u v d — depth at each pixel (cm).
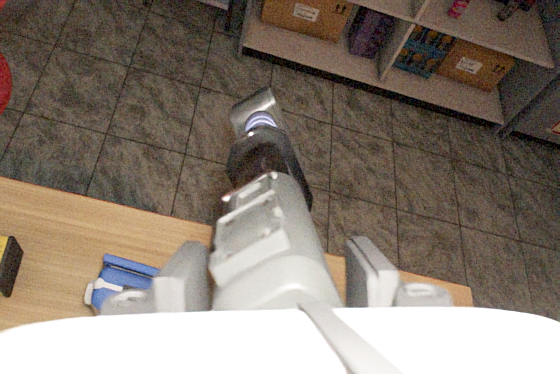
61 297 60.7
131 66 194.6
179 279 10.8
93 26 199.3
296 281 12.0
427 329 6.0
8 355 5.7
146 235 67.7
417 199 201.6
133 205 165.7
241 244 13.5
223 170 182.5
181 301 10.7
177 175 176.1
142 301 9.9
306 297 12.0
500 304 187.3
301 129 202.9
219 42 214.5
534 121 219.2
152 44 203.3
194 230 70.1
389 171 204.9
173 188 173.0
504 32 199.1
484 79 226.4
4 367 5.3
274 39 209.7
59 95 178.9
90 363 5.1
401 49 213.3
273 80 212.3
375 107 221.5
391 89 216.0
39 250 62.8
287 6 204.4
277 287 12.0
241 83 206.3
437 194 206.0
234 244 13.8
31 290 60.2
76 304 60.8
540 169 231.8
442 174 212.5
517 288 193.3
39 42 188.0
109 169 169.8
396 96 225.1
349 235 183.8
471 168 219.3
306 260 12.4
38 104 174.6
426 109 230.0
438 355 5.0
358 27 209.2
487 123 233.0
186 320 6.7
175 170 176.8
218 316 6.9
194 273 12.1
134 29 204.6
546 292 196.4
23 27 189.4
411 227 193.7
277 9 206.1
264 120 36.3
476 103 226.1
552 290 197.7
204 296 13.7
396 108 225.0
